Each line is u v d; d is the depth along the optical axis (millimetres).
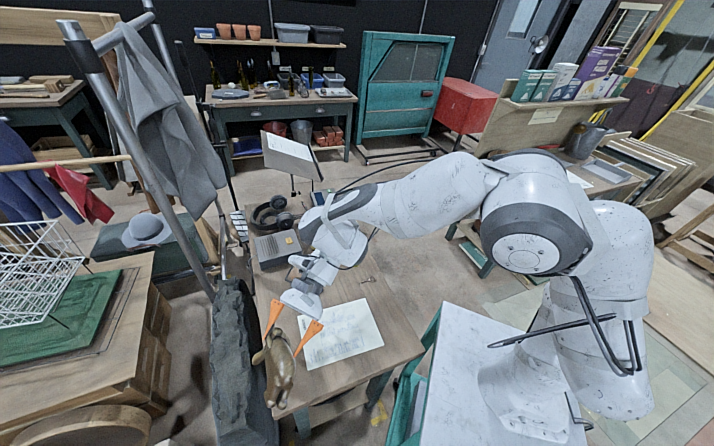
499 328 835
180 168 952
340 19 2796
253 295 1790
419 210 399
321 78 2886
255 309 1218
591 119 4592
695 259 2355
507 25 3665
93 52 545
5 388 888
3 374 918
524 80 1453
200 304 1716
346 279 950
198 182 1114
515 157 385
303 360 732
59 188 2473
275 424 1066
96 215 1295
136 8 2198
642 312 345
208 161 1165
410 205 407
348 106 2840
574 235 285
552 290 424
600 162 1968
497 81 4237
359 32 2945
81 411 948
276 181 2864
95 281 1177
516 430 627
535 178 329
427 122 3585
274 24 2543
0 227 1185
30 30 876
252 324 992
